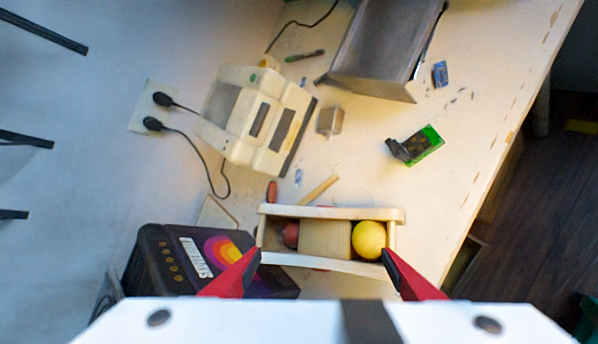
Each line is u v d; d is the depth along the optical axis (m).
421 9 0.381
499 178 0.771
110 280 0.446
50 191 0.617
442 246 0.352
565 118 0.847
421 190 0.388
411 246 0.379
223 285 0.107
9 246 0.603
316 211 0.364
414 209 0.388
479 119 0.359
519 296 0.818
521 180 0.884
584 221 0.764
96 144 0.642
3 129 0.534
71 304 0.729
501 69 0.355
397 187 0.414
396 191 0.414
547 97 0.658
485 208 0.765
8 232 0.594
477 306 0.071
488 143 0.345
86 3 0.550
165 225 0.504
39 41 0.526
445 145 0.381
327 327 0.064
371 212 0.320
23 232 0.611
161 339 0.061
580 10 0.590
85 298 0.747
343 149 0.507
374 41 0.427
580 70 0.766
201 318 0.068
